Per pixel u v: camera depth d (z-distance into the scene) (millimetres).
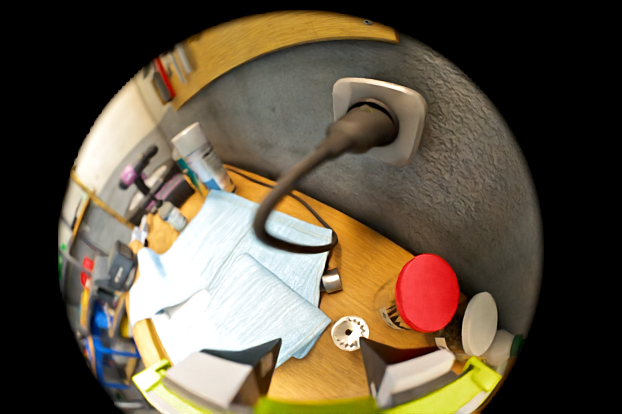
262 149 284
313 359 178
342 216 268
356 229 253
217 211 322
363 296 206
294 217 283
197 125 178
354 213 272
